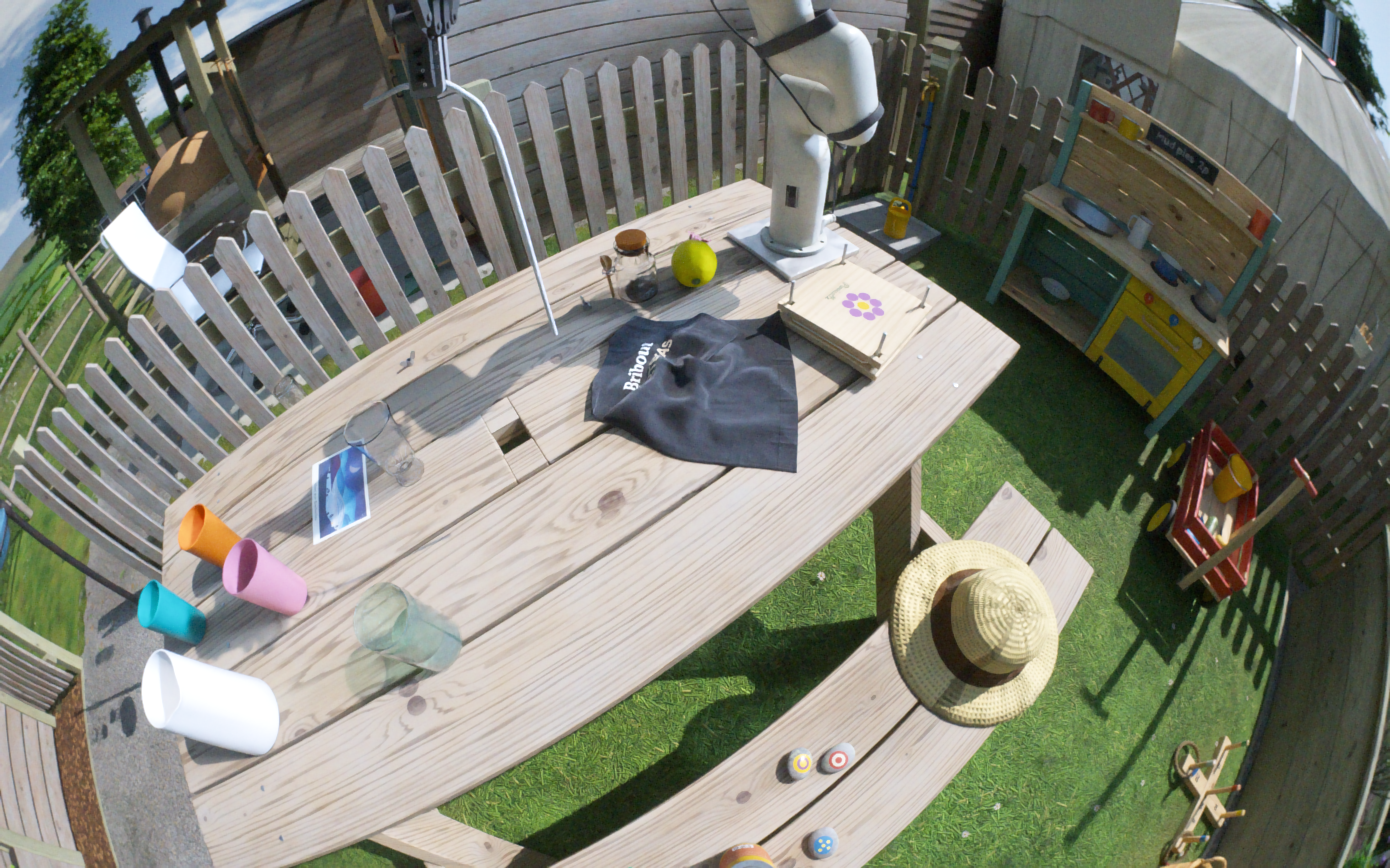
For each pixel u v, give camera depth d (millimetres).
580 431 606
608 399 631
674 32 1796
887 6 2226
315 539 527
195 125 2844
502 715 405
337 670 425
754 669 1050
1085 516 1166
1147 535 1046
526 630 458
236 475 603
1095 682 864
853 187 2264
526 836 820
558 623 462
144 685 240
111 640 976
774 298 737
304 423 658
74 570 1158
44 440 514
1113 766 698
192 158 1460
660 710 1007
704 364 612
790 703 992
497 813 852
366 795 340
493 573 498
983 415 1432
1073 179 1343
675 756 938
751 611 1137
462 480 573
